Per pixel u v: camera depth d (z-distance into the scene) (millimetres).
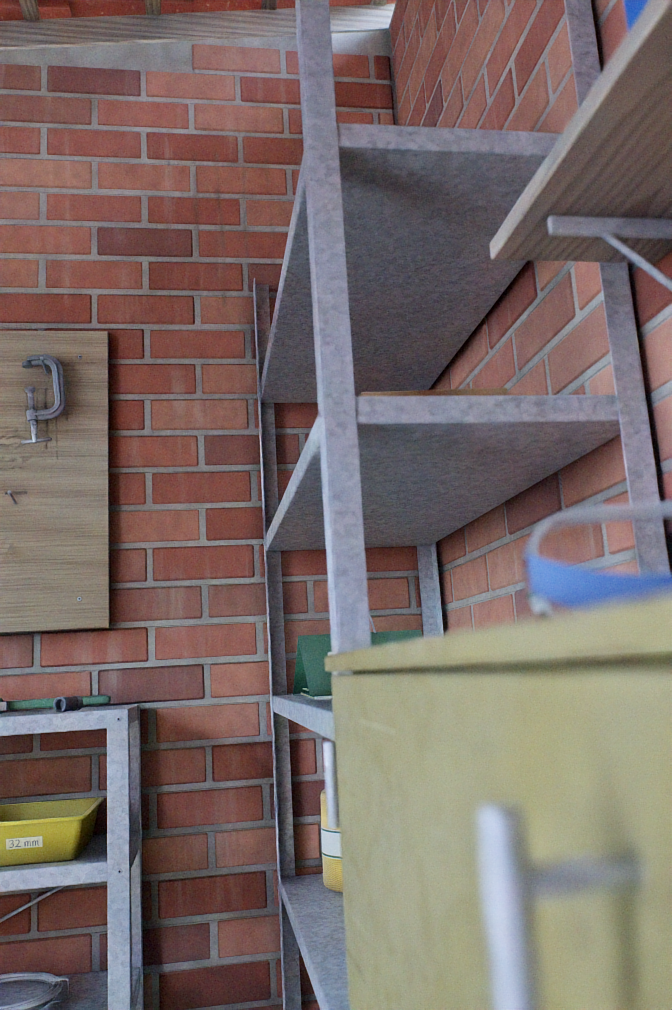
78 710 1525
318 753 1772
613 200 809
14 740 1683
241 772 1737
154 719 1736
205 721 1749
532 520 1325
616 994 247
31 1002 1397
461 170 1036
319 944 1254
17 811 1613
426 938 465
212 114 2040
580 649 256
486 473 1184
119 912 1385
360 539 876
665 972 220
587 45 1052
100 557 1754
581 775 266
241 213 2003
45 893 1629
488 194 1092
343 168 1017
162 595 1787
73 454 1790
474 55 1537
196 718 1747
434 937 448
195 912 1670
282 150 2050
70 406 1810
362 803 648
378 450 1023
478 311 1456
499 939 221
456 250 1236
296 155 2053
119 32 2107
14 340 1821
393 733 533
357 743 663
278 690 1756
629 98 662
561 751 281
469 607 1657
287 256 1236
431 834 448
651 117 687
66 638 1738
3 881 1371
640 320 987
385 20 2237
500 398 937
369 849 624
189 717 1746
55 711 1548
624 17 1007
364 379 1765
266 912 1693
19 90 1980
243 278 1969
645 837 228
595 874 227
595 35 1058
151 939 1649
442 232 1182
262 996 1657
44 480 1769
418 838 477
